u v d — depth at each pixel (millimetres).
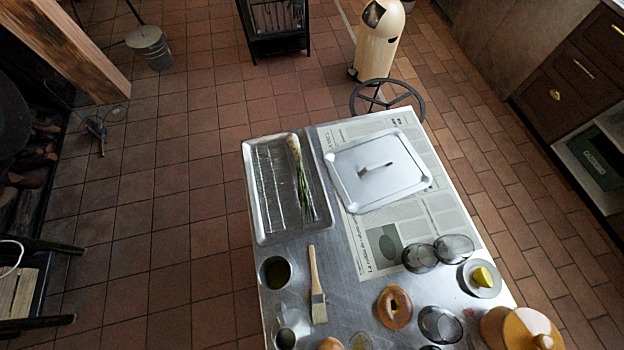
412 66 2332
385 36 1781
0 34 1510
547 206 1724
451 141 1958
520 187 1785
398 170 851
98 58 1851
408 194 807
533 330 543
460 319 658
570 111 1634
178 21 2606
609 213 1580
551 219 1682
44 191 1721
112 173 1817
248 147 884
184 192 1754
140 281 1498
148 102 2117
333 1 2780
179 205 1712
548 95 1751
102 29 2541
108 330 1386
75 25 1694
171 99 2133
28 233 1567
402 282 697
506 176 1824
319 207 772
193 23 2592
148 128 1997
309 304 672
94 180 1795
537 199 1748
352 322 654
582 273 1533
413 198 808
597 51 1435
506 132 2003
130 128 1996
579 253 1584
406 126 936
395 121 946
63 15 1609
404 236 754
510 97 2068
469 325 652
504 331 548
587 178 1689
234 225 1652
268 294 682
